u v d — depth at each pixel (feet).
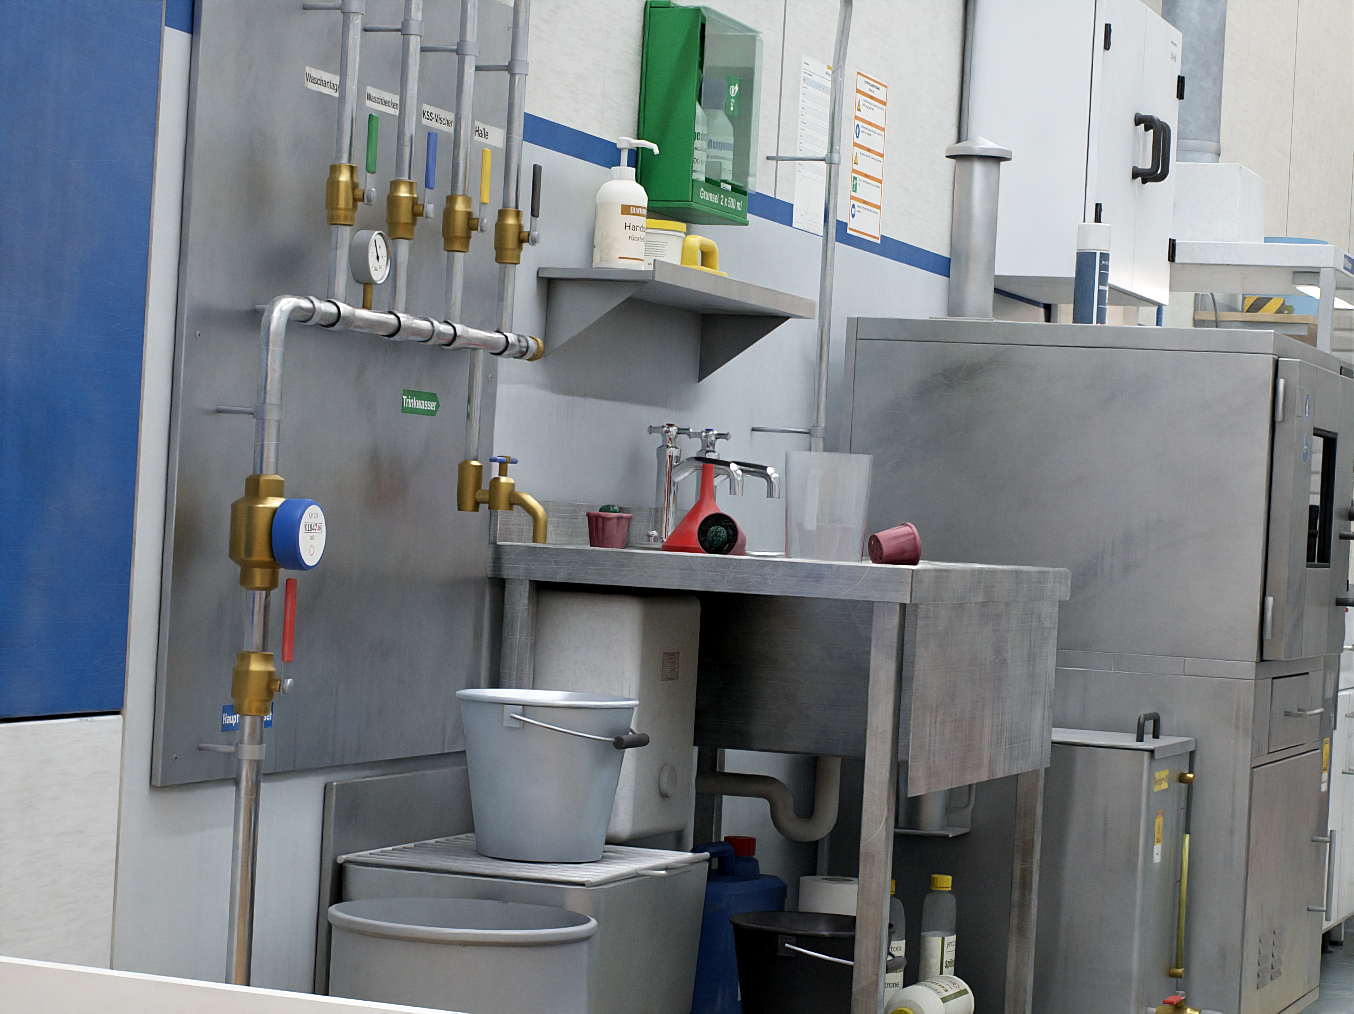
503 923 13.396
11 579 11.452
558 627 15.386
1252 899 18.844
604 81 16.357
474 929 13.415
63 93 11.609
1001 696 16.237
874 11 20.496
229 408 12.656
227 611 12.838
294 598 12.577
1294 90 34.390
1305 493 19.098
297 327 13.274
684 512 17.588
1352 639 25.844
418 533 14.459
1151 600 18.839
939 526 19.249
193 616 12.583
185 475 12.468
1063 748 17.883
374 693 14.121
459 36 14.157
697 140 16.882
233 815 13.068
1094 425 18.966
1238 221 25.298
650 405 17.181
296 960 13.653
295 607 12.591
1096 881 17.810
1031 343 19.094
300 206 13.244
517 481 15.583
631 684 15.280
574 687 15.355
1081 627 18.967
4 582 11.410
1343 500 20.422
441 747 14.804
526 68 14.666
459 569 14.891
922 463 19.289
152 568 12.362
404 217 13.578
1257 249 24.409
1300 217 35.095
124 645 12.210
